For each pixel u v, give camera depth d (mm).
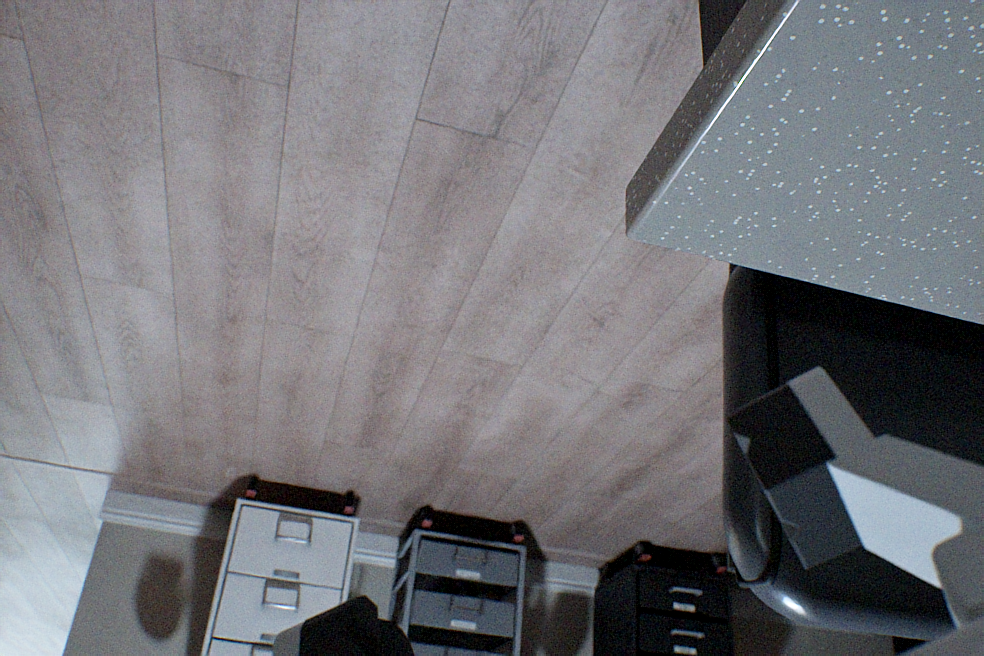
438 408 2253
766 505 388
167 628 2890
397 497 2861
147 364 2162
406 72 1277
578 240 1596
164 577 2965
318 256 1701
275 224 1621
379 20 1199
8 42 1277
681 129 284
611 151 1389
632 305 1769
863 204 292
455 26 1199
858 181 283
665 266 1645
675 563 3271
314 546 2710
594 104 1305
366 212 1570
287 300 1850
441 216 1565
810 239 311
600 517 2884
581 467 2524
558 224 1560
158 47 1267
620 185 1458
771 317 425
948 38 232
